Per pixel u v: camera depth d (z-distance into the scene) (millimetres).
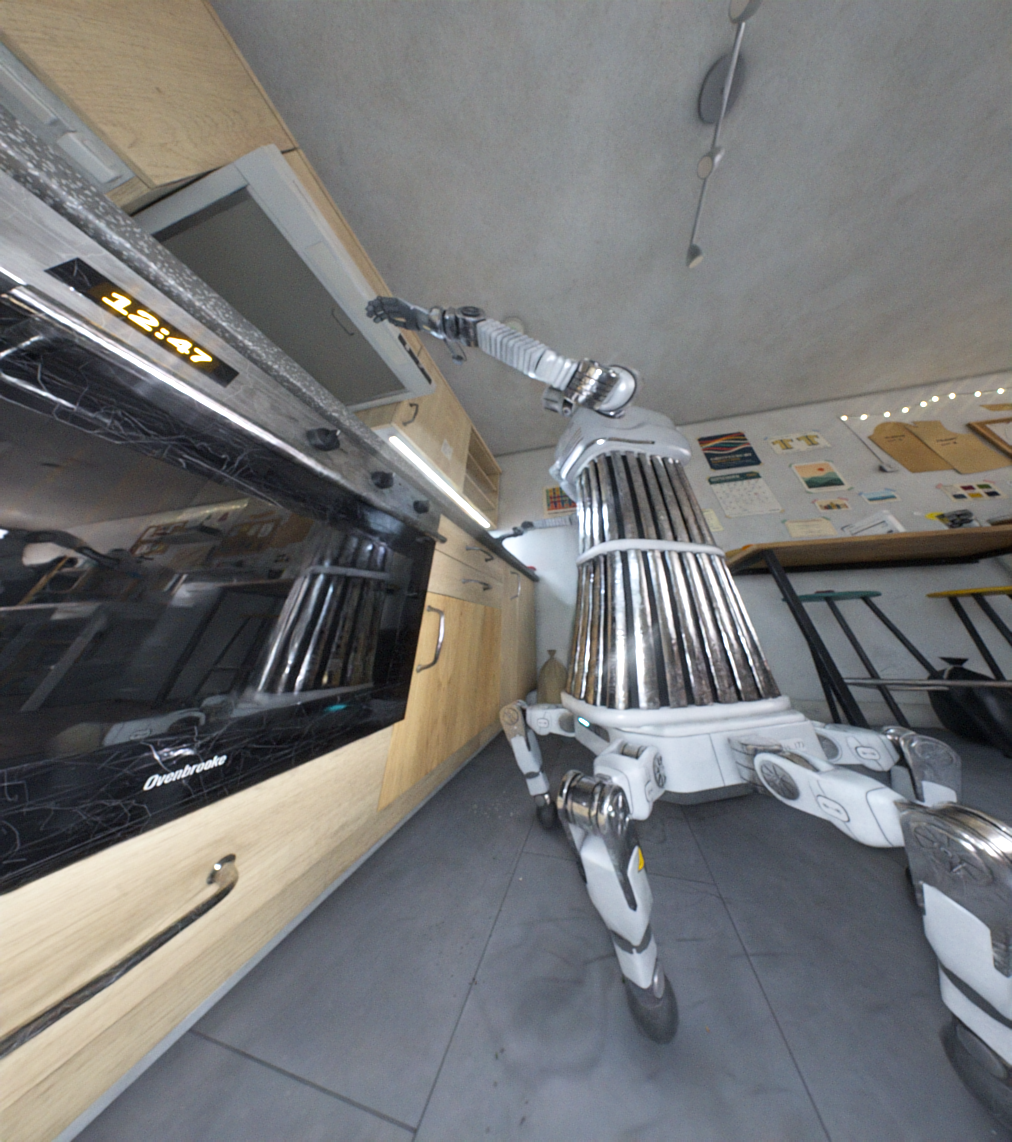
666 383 1762
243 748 269
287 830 311
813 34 737
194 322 283
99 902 197
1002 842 223
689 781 372
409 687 502
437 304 1326
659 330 1453
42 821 172
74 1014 183
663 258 1174
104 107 428
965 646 1142
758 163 938
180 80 531
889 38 743
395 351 885
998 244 1143
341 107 830
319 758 355
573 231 1092
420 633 589
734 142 898
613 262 1184
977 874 215
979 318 1415
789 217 1062
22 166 195
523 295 1295
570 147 903
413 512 595
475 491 1852
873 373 1711
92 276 223
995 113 853
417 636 545
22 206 198
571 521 1254
